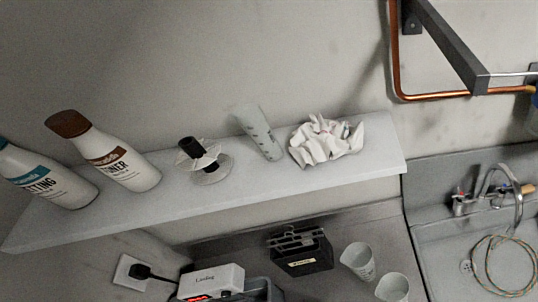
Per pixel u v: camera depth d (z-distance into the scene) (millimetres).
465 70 255
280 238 698
